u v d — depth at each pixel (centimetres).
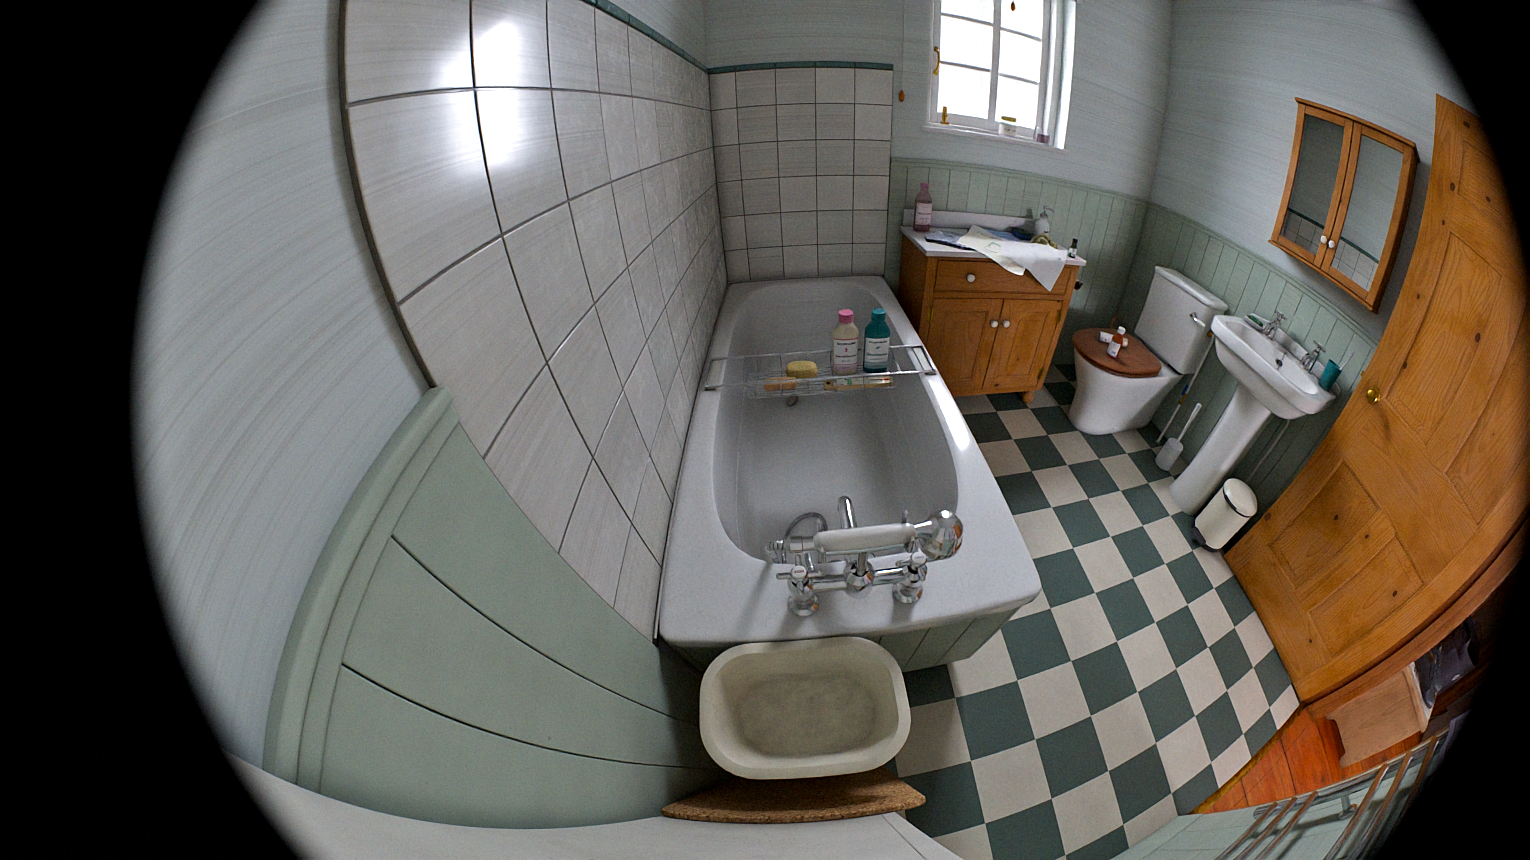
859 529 48.6
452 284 21.6
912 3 100.9
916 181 150.1
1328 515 60.8
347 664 6.9
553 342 38.4
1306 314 78.9
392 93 9.6
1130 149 139.9
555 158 34.5
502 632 22.6
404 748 7.8
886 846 19.0
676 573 65.5
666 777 41.8
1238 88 75.0
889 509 125.9
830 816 33.7
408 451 15.9
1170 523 128.4
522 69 23.3
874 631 58.7
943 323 155.5
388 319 15.6
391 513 14.0
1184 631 91.2
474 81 17.6
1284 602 73.1
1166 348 149.5
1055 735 75.9
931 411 105.5
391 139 11.4
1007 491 149.0
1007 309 153.8
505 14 16.9
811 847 20.8
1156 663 85.4
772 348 180.6
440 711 12.5
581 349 45.2
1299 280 78.9
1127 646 92.9
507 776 15.2
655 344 75.0
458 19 11.9
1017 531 72.4
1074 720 78.2
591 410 47.4
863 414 162.7
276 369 6.2
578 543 39.7
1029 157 145.3
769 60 113.3
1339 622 44.6
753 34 105.4
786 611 61.0
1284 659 64.2
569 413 41.9
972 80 131.9
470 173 21.2
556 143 33.9
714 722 45.8
